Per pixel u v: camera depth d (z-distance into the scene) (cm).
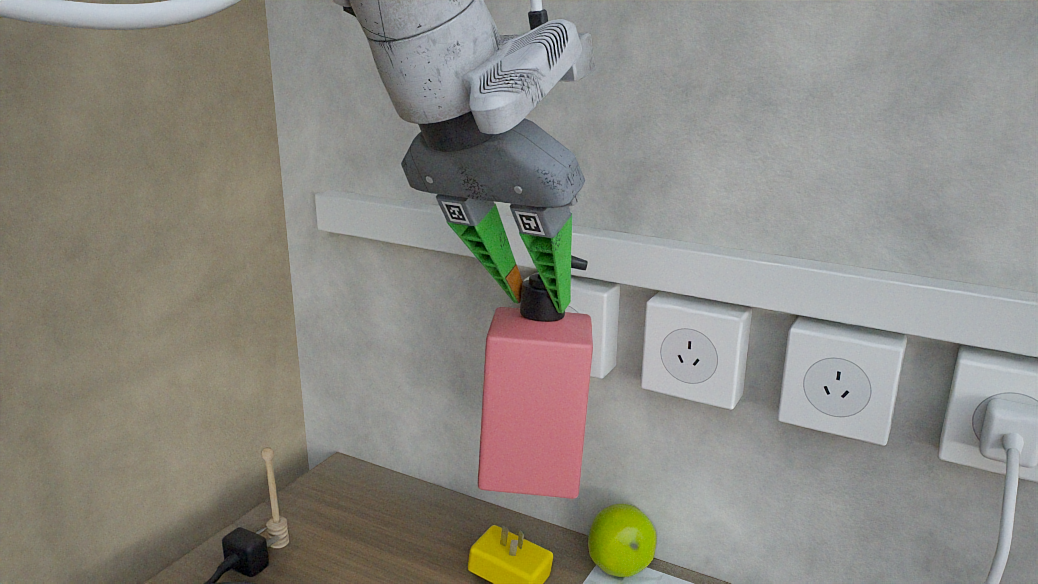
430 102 46.7
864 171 62.0
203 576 79.2
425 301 87.0
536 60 44.7
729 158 66.7
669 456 78.0
